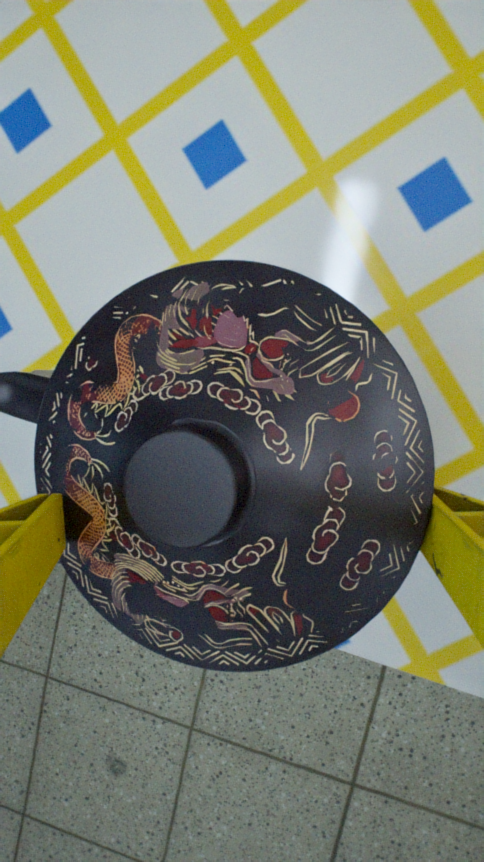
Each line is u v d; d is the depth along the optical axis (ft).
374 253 0.824
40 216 0.929
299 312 0.436
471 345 0.805
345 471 0.418
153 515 0.390
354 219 0.826
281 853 4.043
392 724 3.817
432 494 0.432
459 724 3.725
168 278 0.462
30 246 0.936
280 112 0.838
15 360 0.956
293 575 0.428
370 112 0.812
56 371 0.490
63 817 4.399
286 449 0.407
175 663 4.117
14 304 0.949
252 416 0.408
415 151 0.803
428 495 0.432
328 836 3.962
